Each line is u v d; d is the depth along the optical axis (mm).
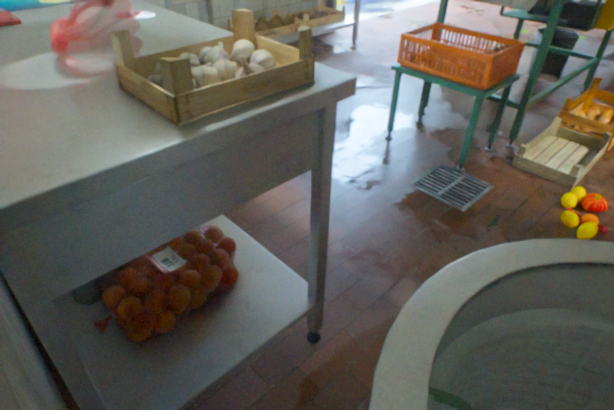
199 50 864
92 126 659
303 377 1227
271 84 753
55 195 530
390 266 1593
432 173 2124
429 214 1852
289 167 879
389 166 2172
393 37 4077
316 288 1169
